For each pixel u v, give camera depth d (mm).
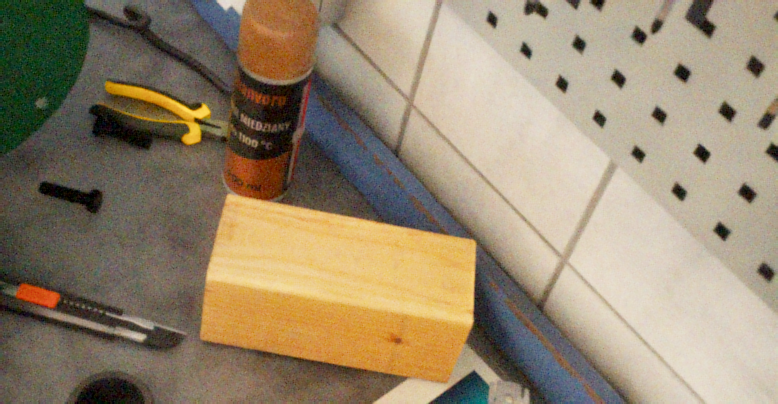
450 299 838
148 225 945
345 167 1013
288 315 839
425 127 954
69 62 888
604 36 716
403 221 969
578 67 746
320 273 832
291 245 846
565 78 760
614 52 714
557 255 878
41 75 879
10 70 853
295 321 843
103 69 1057
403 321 832
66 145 987
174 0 1141
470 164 925
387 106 989
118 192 963
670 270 780
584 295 868
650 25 682
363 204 1005
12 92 871
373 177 980
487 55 849
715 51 650
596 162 798
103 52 1072
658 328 814
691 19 654
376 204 994
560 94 771
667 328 806
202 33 1116
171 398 842
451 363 866
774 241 669
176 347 872
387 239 868
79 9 854
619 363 866
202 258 933
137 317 869
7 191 941
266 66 856
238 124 918
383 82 979
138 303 892
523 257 913
